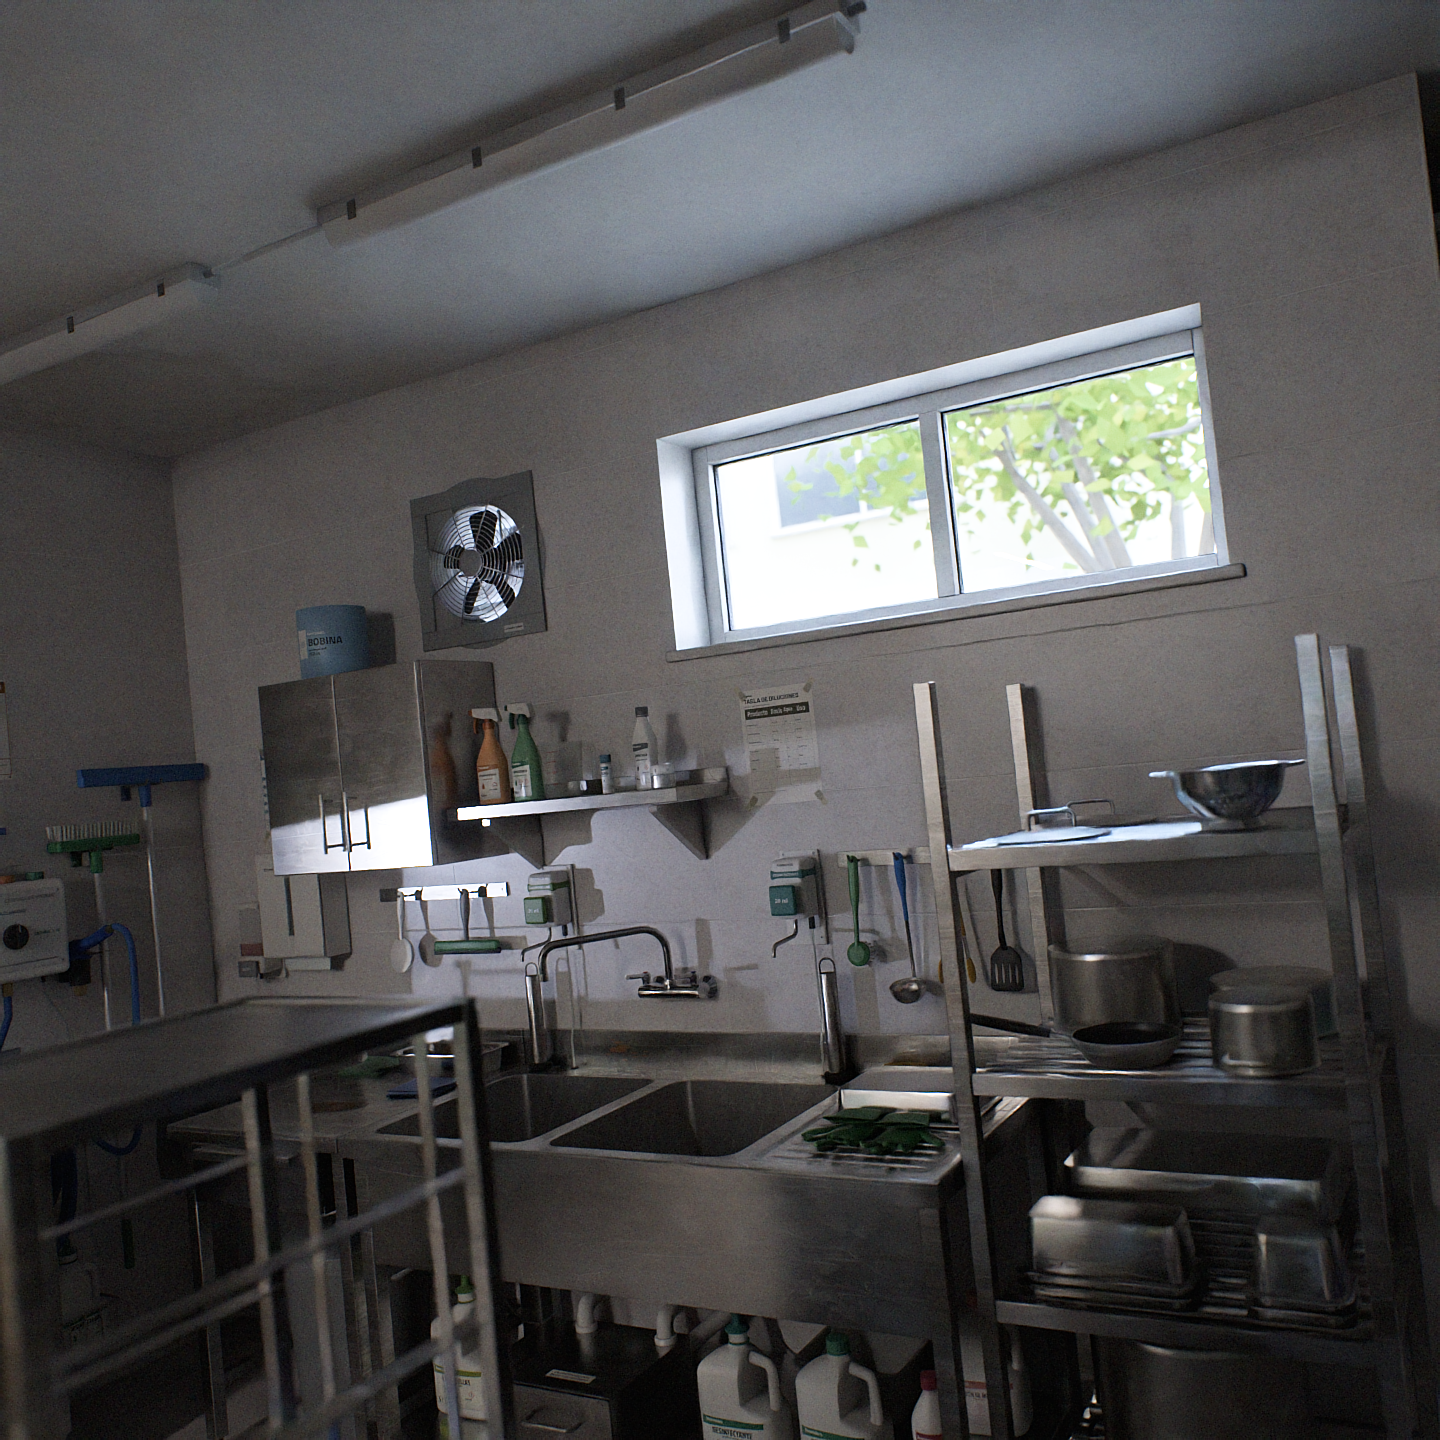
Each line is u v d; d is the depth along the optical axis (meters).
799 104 2.521
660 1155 2.741
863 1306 2.508
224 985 4.442
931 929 3.179
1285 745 2.777
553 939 3.734
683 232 3.065
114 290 3.072
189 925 4.400
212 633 4.438
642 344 3.559
